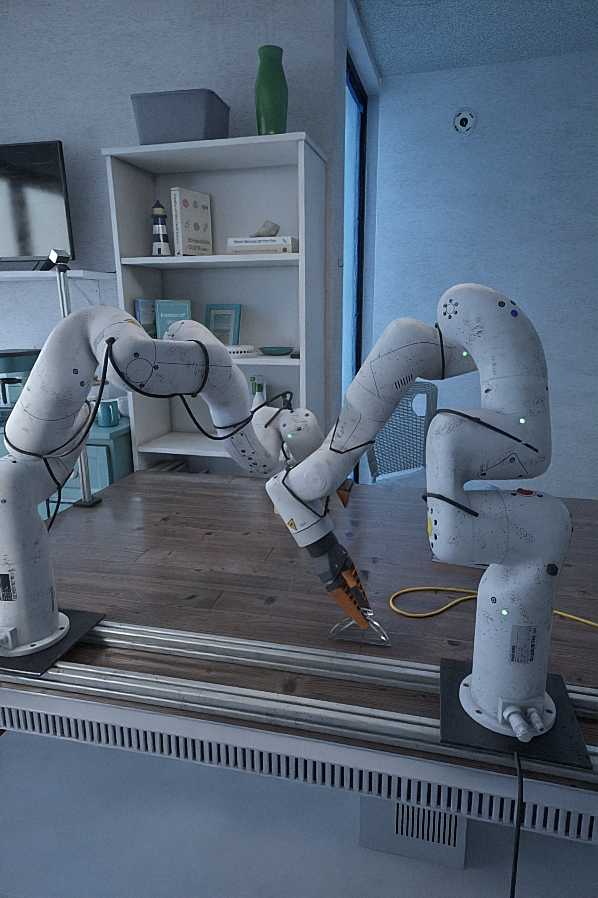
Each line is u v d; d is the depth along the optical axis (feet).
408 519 5.188
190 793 4.231
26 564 2.969
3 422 7.402
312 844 3.833
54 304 8.132
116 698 2.846
